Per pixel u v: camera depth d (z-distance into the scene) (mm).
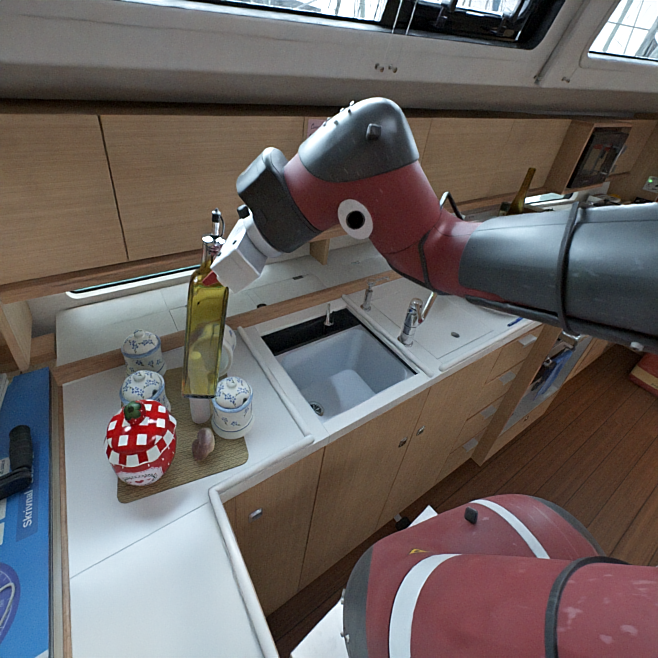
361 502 1079
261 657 454
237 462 665
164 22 549
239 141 835
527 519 339
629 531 1520
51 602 496
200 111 837
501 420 1475
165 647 455
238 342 948
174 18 551
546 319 262
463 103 1224
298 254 1382
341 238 1475
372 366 1069
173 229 850
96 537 549
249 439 711
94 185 716
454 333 1072
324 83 788
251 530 756
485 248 297
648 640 101
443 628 179
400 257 377
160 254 863
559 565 151
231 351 798
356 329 1072
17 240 690
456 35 838
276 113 925
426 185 351
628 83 1256
